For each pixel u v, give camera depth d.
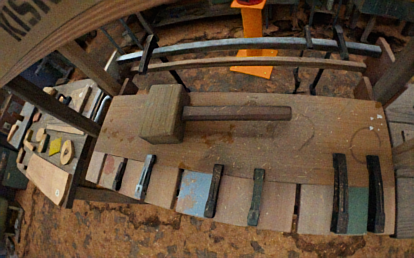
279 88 1.384
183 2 2.052
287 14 1.688
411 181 0.260
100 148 0.482
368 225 0.183
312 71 1.325
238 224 0.286
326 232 0.220
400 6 0.666
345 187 0.218
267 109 0.310
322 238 0.831
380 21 1.174
